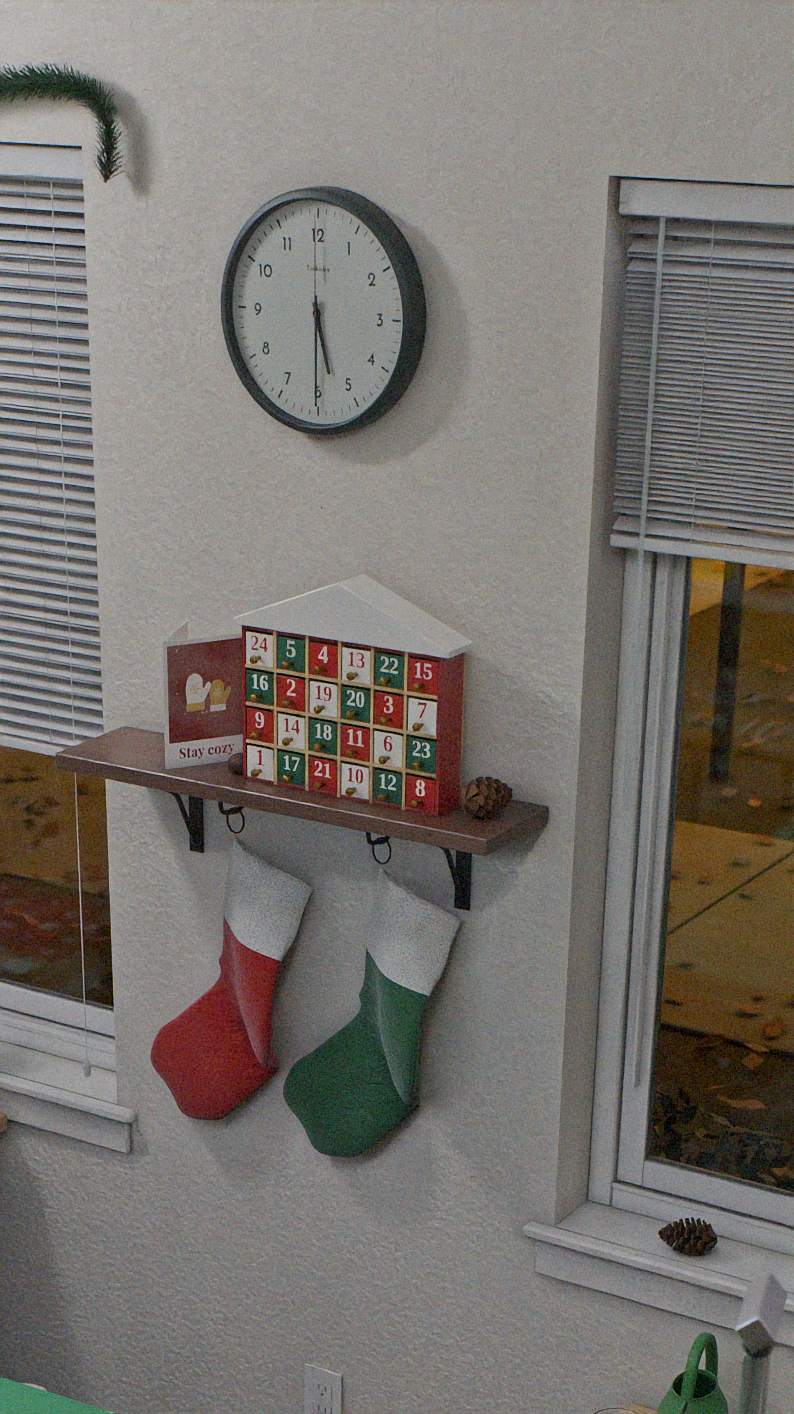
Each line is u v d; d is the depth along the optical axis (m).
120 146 3.511
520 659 3.486
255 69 3.355
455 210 3.280
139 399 3.657
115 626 3.840
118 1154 4.270
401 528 3.507
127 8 3.422
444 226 3.297
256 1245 4.180
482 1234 3.915
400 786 3.525
